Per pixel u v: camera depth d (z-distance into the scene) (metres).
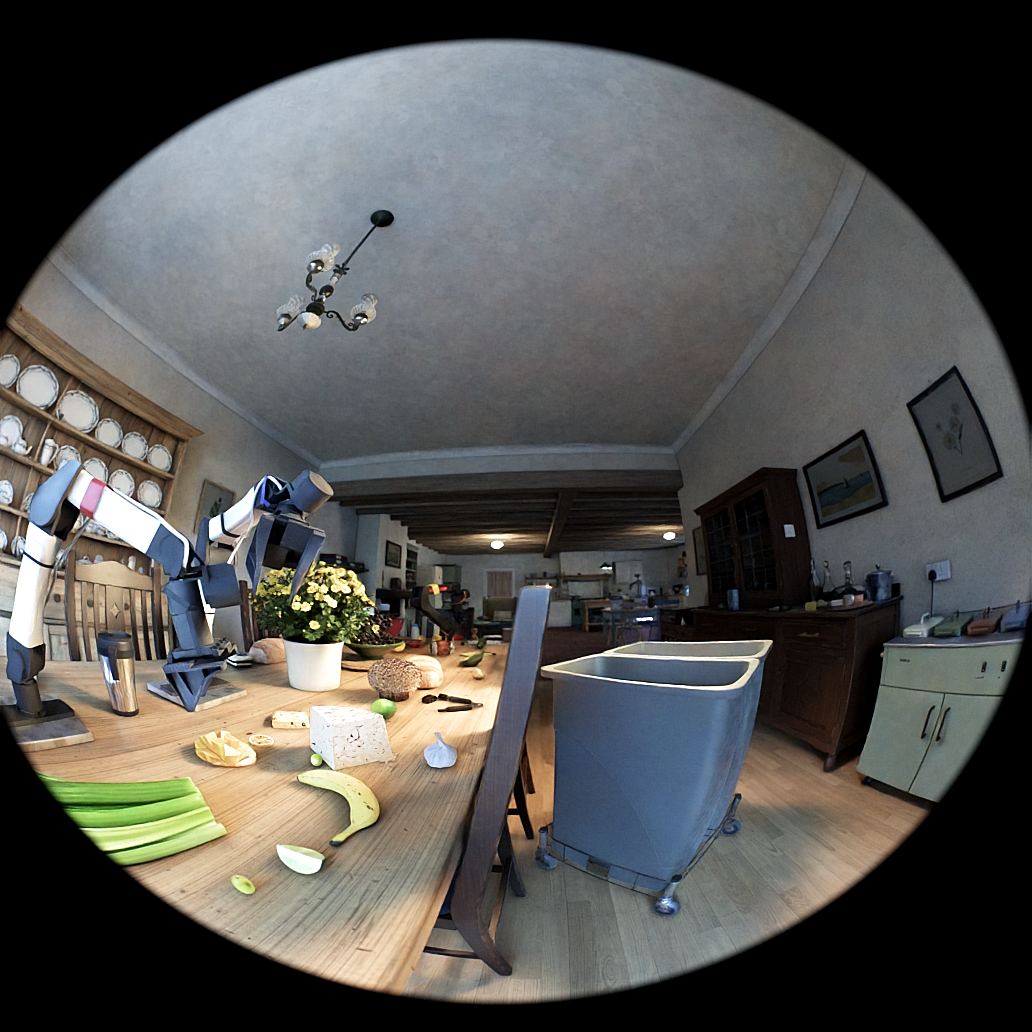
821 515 1.442
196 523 2.163
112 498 0.250
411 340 2.093
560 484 3.802
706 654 0.914
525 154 0.677
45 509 0.144
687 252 1.161
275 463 3.316
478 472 3.961
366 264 1.348
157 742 0.232
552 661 4.493
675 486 3.671
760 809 0.589
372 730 0.429
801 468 1.618
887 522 0.896
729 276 1.245
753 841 0.418
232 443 2.600
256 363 2.049
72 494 0.190
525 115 0.424
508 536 7.617
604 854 0.472
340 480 4.138
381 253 1.283
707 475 3.037
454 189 0.897
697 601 3.266
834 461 1.282
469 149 0.644
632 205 0.924
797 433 1.605
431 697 0.780
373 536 5.291
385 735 0.443
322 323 1.784
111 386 1.002
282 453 3.433
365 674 1.025
